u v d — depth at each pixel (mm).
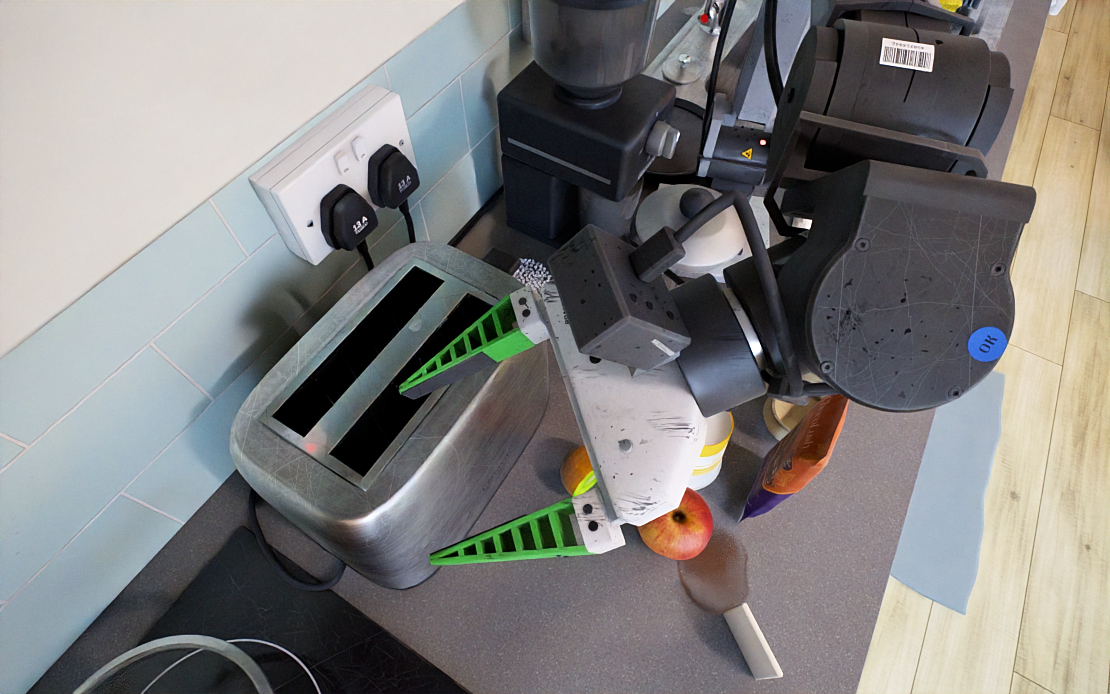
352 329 463
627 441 249
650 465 243
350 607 526
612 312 186
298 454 408
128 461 474
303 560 552
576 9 489
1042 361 1752
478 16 605
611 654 515
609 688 501
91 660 506
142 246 75
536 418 592
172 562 549
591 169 609
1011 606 1389
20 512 413
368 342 490
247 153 82
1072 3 2829
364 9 88
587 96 601
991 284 168
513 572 549
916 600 1393
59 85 59
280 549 557
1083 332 1810
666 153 612
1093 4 2827
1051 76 2512
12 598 439
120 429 454
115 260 73
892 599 1393
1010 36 1039
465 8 581
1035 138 2294
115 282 397
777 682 505
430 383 317
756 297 239
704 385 244
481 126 705
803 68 231
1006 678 1310
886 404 179
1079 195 2129
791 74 254
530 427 584
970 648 1340
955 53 210
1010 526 1489
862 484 600
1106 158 2238
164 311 440
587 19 692
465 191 741
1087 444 1612
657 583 546
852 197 178
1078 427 1639
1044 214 2076
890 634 1353
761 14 509
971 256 168
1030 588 1411
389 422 468
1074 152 2254
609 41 913
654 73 961
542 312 304
